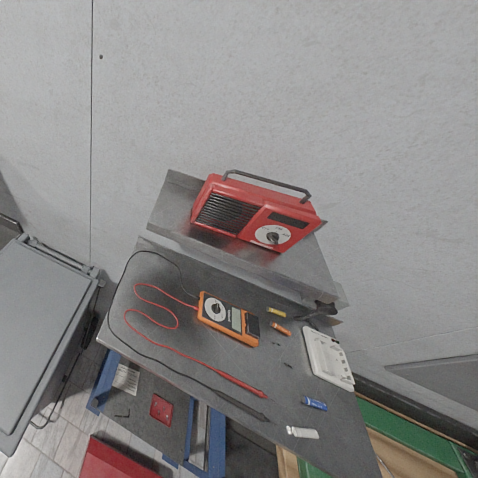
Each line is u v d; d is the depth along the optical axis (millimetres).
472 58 250
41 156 690
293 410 468
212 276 688
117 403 1123
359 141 339
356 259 464
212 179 388
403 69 276
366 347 621
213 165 466
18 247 981
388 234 406
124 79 430
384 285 475
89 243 926
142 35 370
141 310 587
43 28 433
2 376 650
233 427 1106
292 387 497
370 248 437
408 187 349
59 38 432
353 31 273
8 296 821
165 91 412
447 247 379
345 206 407
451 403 620
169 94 412
